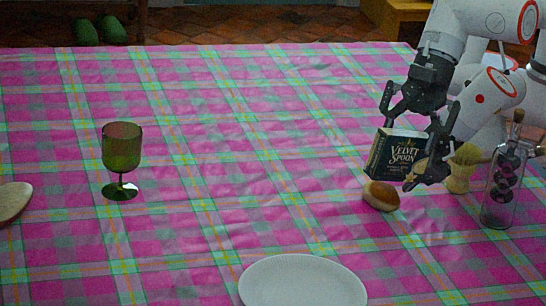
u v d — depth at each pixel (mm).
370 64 2853
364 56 2901
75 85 2512
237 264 1909
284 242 1995
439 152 2053
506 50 5493
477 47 2132
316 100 2599
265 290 1845
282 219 2069
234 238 1987
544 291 1949
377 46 2982
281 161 2288
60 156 2192
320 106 2570
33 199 2027
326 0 5775
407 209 2164
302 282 1880
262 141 2363
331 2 5791
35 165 2146
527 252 2067
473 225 2137
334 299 1845
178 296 1800
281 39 5254
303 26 5462
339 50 2919
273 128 2429
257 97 2573
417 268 1968
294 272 1906
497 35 1800
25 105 2385
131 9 5067
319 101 2595
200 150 2289
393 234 2068
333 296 1853
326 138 2415
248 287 1832
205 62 2731
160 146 2284
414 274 1948
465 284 1938
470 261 2012
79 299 1760
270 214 2081
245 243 1975
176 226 2000
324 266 1920
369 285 1899
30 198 1990
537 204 2249
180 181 2157
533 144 4497
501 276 1977
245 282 1840
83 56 2673
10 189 1990
